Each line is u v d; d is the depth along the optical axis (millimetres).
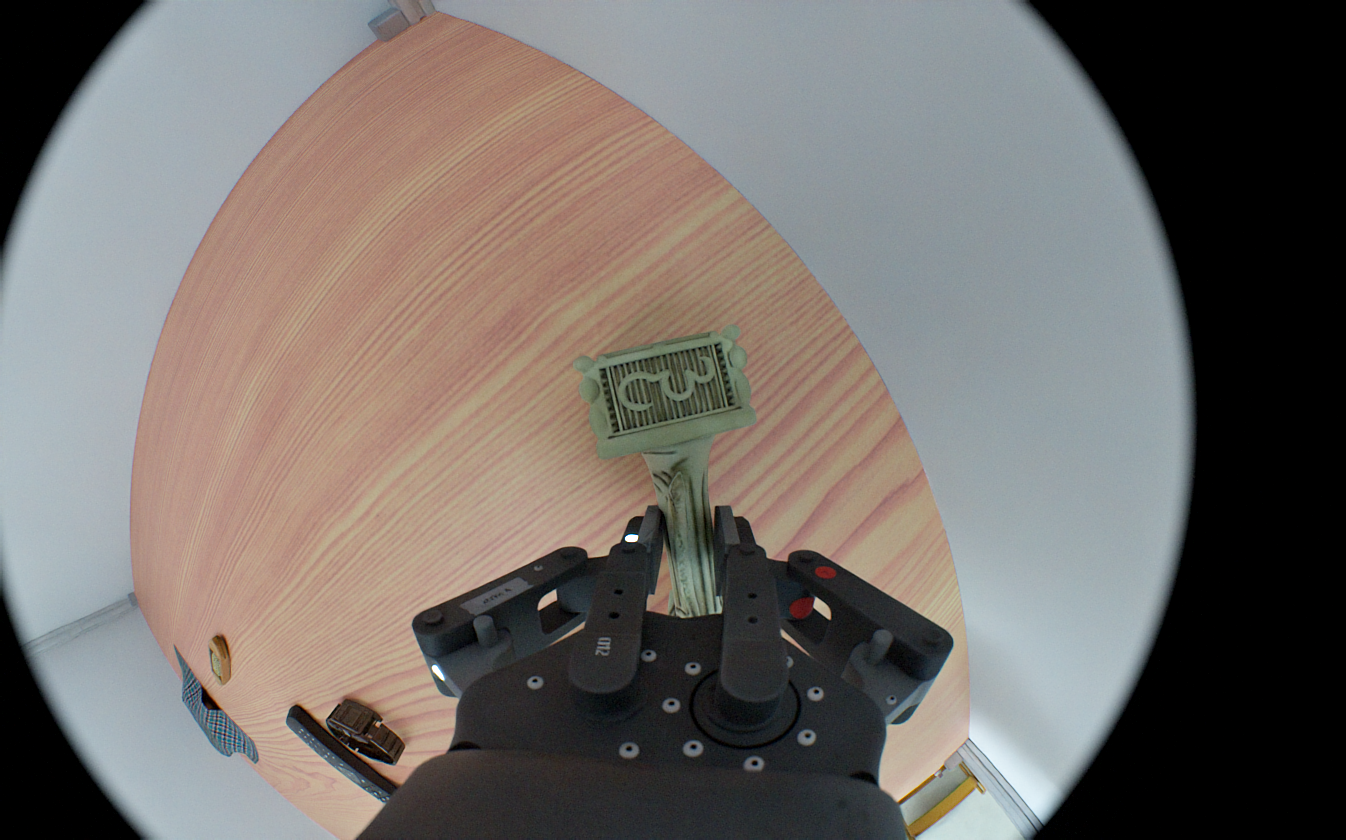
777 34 58
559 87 161
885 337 136
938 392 118
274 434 191
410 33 163
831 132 81
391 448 182
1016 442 75
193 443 204
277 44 93
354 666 199
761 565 89
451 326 175
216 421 198
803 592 83
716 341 112
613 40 114
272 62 106
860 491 164
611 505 175
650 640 68
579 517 177
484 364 175
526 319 172
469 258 173
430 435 180
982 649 132
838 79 58
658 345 114
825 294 159
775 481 168
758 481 169
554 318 171
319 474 188
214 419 198
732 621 62
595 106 161
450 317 175
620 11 91
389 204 174
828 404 163
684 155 160
